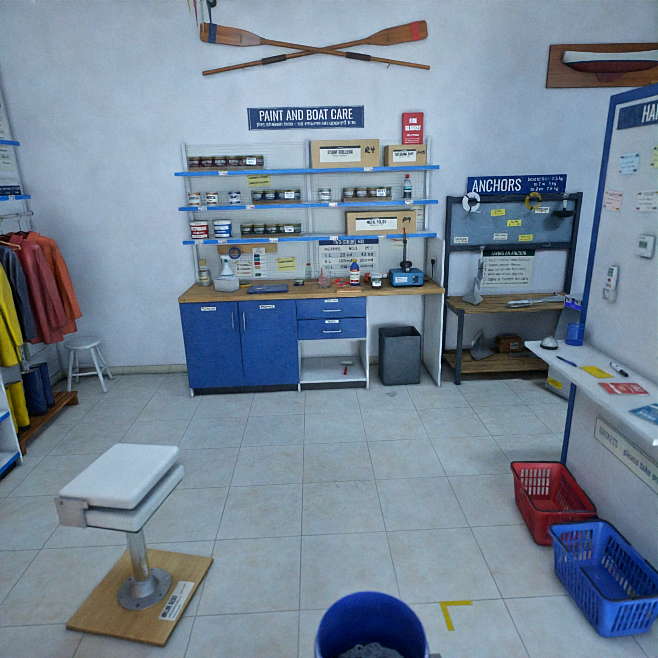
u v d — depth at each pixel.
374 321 4.611
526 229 4.381
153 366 4.645
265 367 4.045
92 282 4.385
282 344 3.989
